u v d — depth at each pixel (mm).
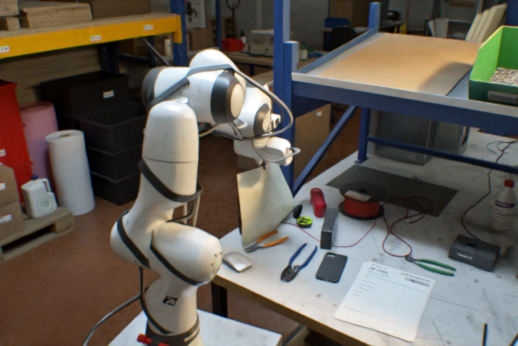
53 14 2867
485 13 2304
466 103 1282
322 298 1356
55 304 2602
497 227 1702
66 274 2861
